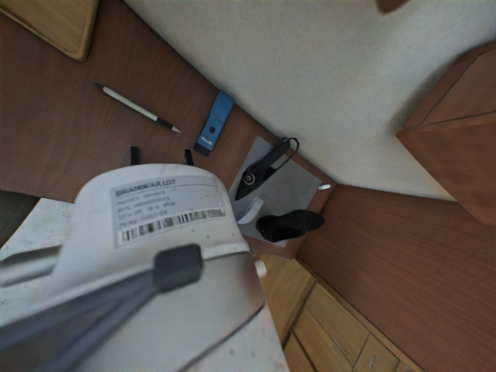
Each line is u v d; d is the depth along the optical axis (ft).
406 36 0.573
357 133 1.055
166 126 1.236
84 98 1.079
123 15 1.065
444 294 1.304
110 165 1.201
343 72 0.731
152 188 0.223
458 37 0.550
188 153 0.348
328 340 6.937
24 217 3.541
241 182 1.572
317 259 2.050
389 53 0.620
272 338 0.178
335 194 2.196
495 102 0.468
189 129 1.324
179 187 0.237
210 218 0.235
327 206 2.220
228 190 1.609
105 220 0.198
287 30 0.686
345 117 0.966
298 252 2.312
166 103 1.224
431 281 1.355
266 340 0.166
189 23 0.918
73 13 1.000
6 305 1.405
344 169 1.689
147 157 1.267
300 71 0.815
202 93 1.294
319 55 0.711
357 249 1.753
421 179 1.290
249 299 0.172
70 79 1.047
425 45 0.579
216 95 1.335
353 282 1.683
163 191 0.225
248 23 0.741
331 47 0.667
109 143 1.167
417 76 0.655
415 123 0.560
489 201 0.787
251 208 1.614
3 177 1.071
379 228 1.680
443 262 1.348
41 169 1.102
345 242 1.867
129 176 0.230
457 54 0.580
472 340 1.205
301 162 1.871
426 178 1.254
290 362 7.784
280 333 8.152
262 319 0.175
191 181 0.254
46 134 1.070
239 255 0.196
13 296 1.400
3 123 1.020
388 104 0.789
